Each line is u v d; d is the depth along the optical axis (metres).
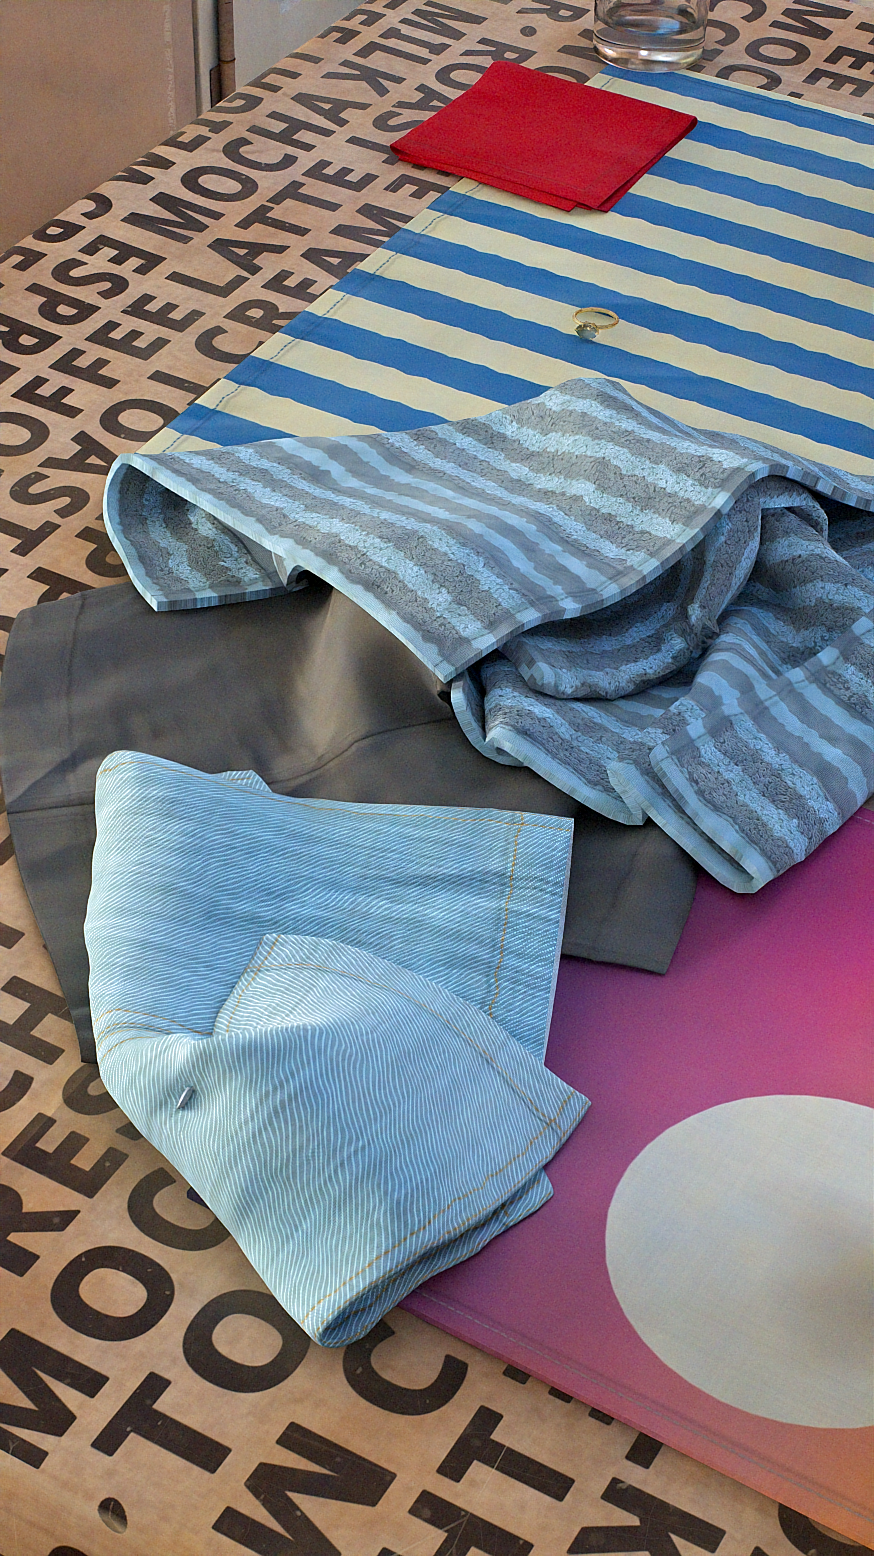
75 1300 0.694
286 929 0.787
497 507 0.922
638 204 1.174
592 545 0.904
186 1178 0.711
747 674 0.869
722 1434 0.662
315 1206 0.685
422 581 0.869
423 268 1.125
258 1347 0.684
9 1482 0.656
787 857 0.817
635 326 1.090
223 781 0.831
